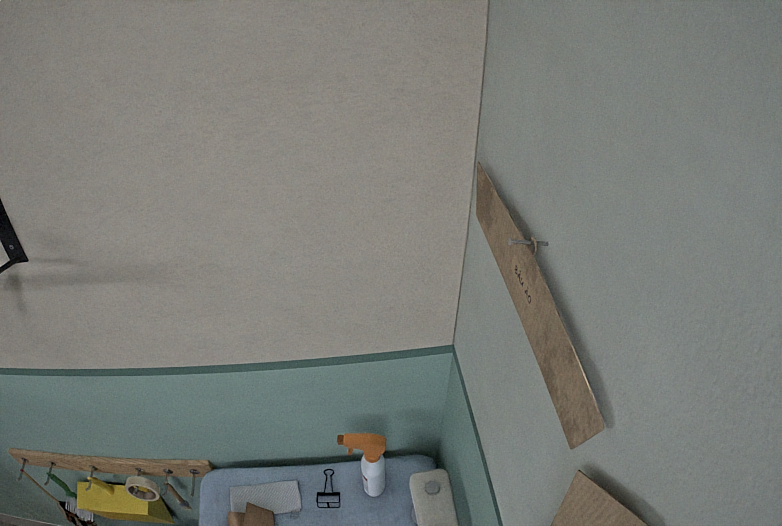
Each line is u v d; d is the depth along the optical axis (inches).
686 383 10.29
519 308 20.31
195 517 53.82
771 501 6.84
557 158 16.90
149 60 20.46
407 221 28.90
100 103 21.19
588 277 15.41
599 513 13.26
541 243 18.38
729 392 8.67
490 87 23.17
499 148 22.98
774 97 6.80
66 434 39.23
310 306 32.10
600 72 13.11
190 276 29.10
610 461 14.00
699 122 9.20
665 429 11.09
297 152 25.06
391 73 23.09
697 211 9.70
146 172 24.19
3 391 34.20
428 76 23.44
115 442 40.57
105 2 18.07
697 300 9.89
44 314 29.21
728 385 8.72
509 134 21.43
